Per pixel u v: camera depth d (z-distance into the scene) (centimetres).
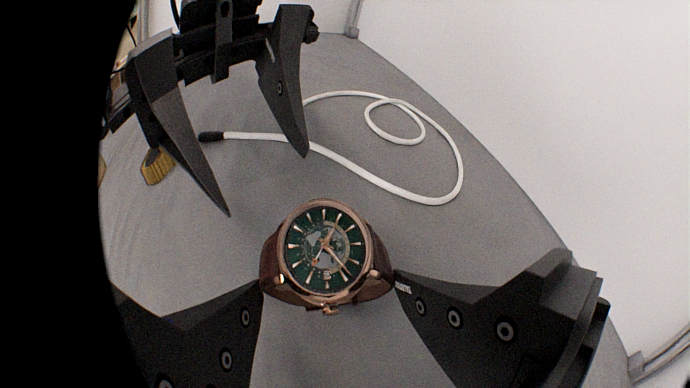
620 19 9.3
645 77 9.1
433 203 18.6
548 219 26.8
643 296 11.0
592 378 8.9
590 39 14.8
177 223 5.7
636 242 13.6
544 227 25.0
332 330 8.9
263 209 11.4
